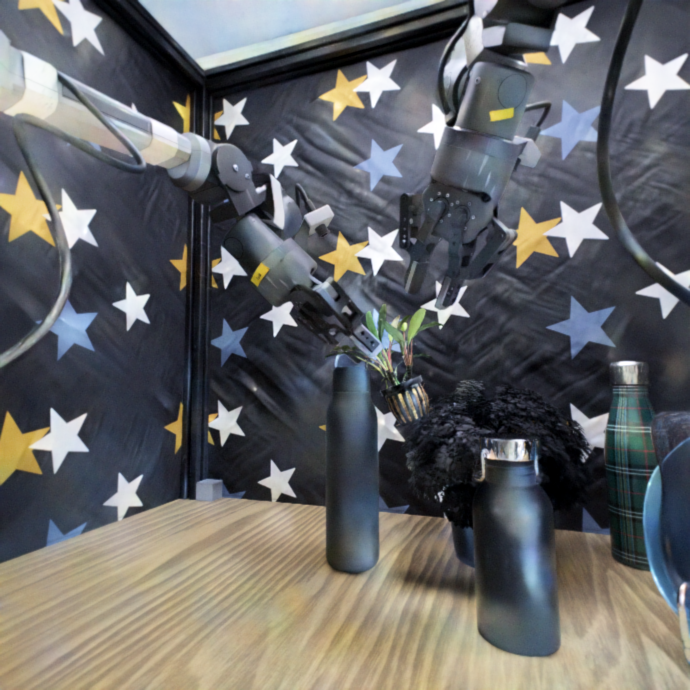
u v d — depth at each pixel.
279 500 0.898
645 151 0.732
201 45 1.693
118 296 0.803
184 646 0.410
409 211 0.486
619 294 0.727
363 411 0.578
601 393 0.723
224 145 0.481
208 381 0.972
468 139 0.398
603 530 0.707
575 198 0.761
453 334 0.809
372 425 0.582
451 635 0.424
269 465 0.912
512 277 0.784
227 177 0.482
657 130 0.729
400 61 0.889
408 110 0.875
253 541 0.677
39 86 0.340
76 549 0.655
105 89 0.797
